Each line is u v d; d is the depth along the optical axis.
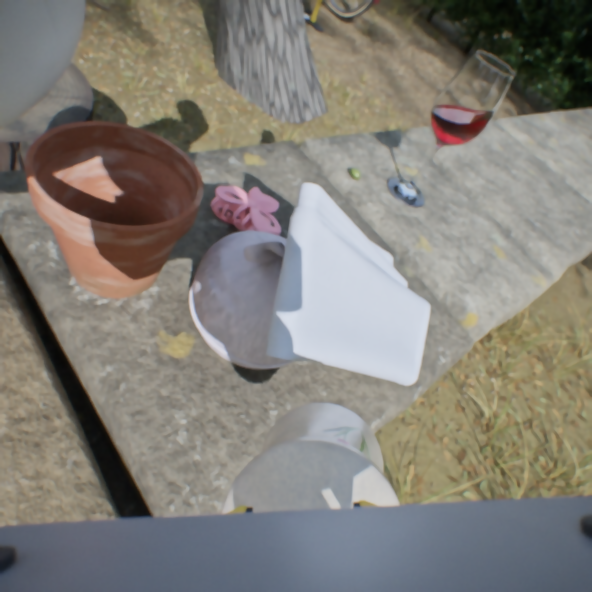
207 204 0.539
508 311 0.652
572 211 0.996
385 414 0.452
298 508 0.135
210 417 0.376
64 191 0.375
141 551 0.065
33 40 0.124
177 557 0.063
